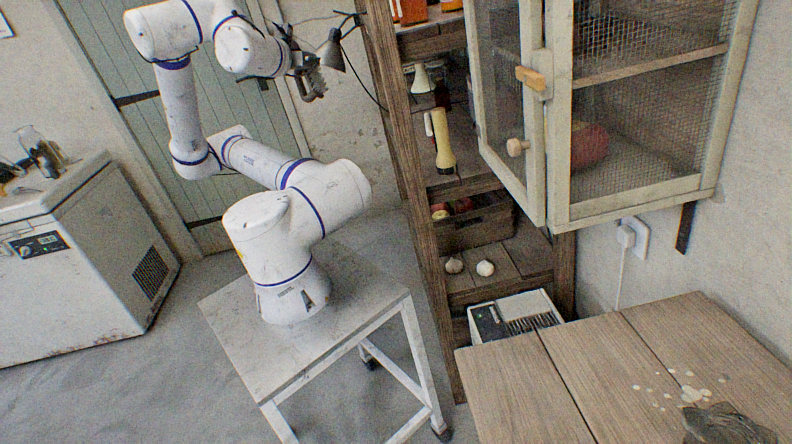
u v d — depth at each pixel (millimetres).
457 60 2119
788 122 493
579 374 605
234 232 890
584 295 1234
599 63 548
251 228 877
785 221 528
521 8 506
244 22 943
